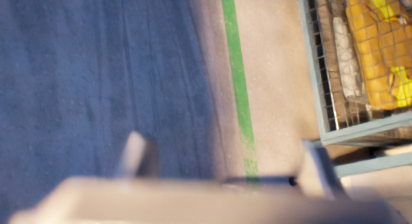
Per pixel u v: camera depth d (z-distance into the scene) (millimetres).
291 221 158
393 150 2696
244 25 2303
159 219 158
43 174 1537
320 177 203
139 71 1859
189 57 2037
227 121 2093
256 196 169
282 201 167
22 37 1594
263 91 2284
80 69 1702
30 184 1504
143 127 1814
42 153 1550
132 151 221
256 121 2208
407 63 2410
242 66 2230
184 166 1894
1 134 1482
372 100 2286
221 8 2228
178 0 2070
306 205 165
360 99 2439
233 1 2291
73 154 1615
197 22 2112
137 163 211
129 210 161
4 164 1468
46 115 1586
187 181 1887
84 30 1747
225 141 2060
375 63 2285
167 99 1915
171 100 1926
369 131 2168
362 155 2684
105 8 1825
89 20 1770
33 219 177
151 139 232
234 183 2039
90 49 1745
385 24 2371
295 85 2446
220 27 2196
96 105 1710
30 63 1591
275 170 2215
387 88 2277
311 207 164
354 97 2207
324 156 220
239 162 2084
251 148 2148
